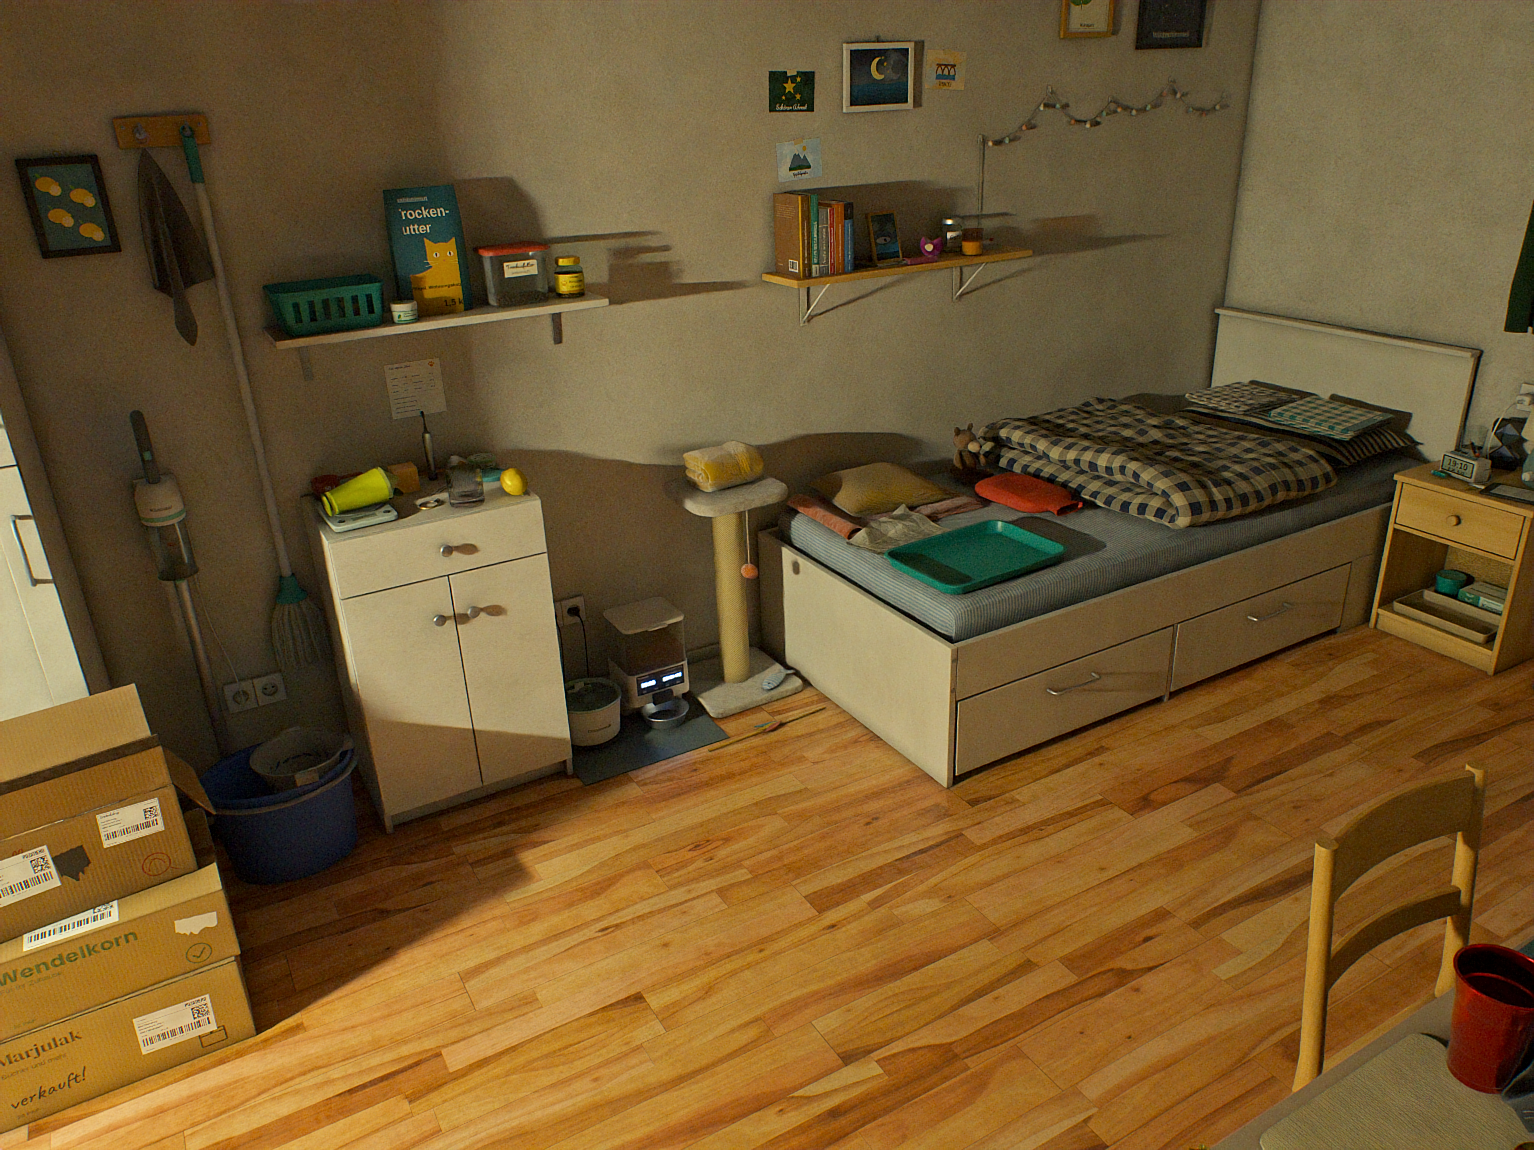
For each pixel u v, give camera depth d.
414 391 2.912
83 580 2.672
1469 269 3.535
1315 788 2.906
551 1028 2.259
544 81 2.822
